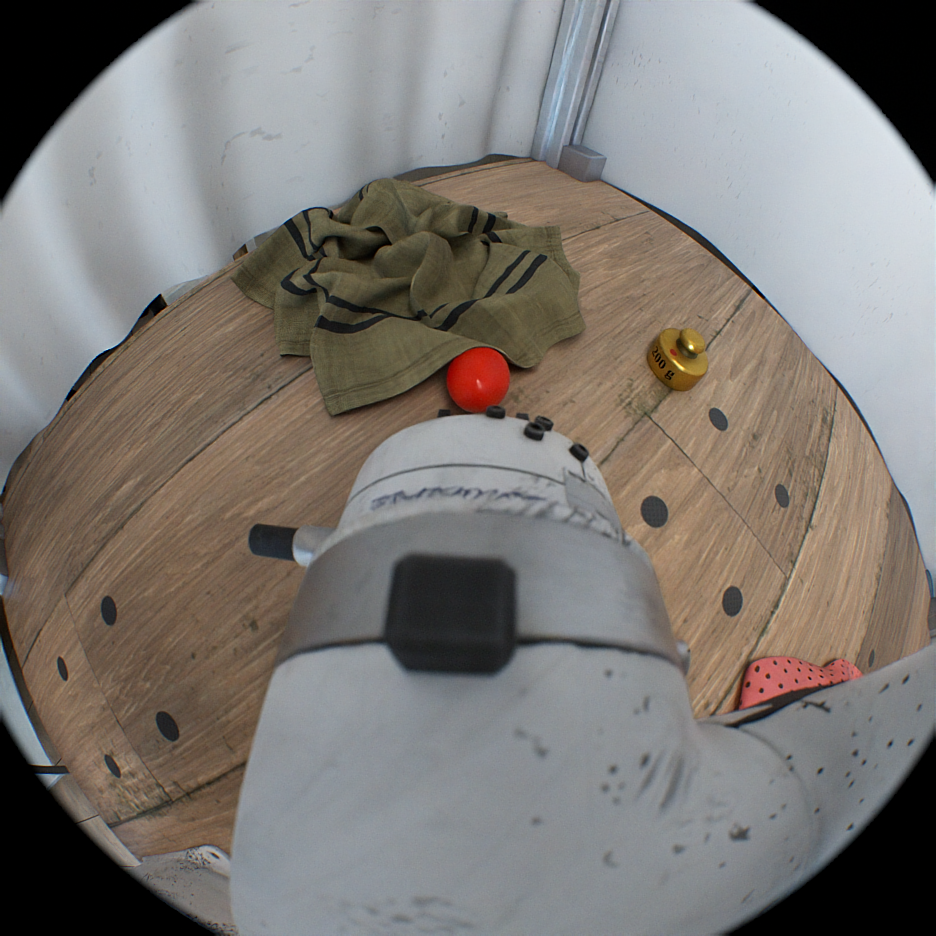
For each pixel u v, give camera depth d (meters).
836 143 0.095
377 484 0.087
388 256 0.202
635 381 0.212
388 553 0.050
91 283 0.135
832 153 0.110
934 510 0.166
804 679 0.124
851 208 0.135
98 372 0.179
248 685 0.125
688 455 0.195
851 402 0.303
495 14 0.146
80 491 0.143
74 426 0.159
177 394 0.179
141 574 0.135
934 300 0.090
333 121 0.193
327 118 0.187
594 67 0.213
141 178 0.119
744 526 0.181
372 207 0.209
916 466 0.184
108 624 0.118
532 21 0.167
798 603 0.163
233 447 0.170
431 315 0.208
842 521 0.191
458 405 0.174
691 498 0.184
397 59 0.172
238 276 0.190
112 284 0.158
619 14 0.132
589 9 0.128
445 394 0.194
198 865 0.052
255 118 0.151
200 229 0.186
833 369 0.262
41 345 0.119
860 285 0.176
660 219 0.322
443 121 0.265
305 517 0.161
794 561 0.174
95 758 0.069
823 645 0.150
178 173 0.134
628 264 0.266
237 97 0.123
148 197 0.137
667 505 0.181
